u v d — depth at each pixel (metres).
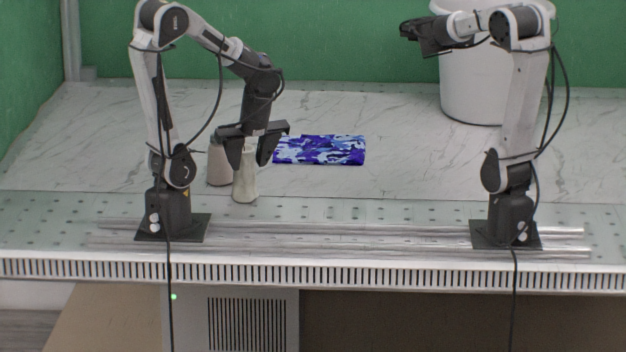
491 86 2.922
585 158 2.782
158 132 2.191
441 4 3.034
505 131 2.237
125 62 3.321
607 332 3.191
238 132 2.430
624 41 3.238
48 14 3.127
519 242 2.293
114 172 2.680
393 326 3.219
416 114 3.055
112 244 2.323
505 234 2.281
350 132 2.929
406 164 2.737
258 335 2.980
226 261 2.284
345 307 3.316
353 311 3.295
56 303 3.764
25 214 2.469
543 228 2.376
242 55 2.297
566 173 2.695
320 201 2.544
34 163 2.726
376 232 2.387
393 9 3.229
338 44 3.276
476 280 2.272
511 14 2.144
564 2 3.205
